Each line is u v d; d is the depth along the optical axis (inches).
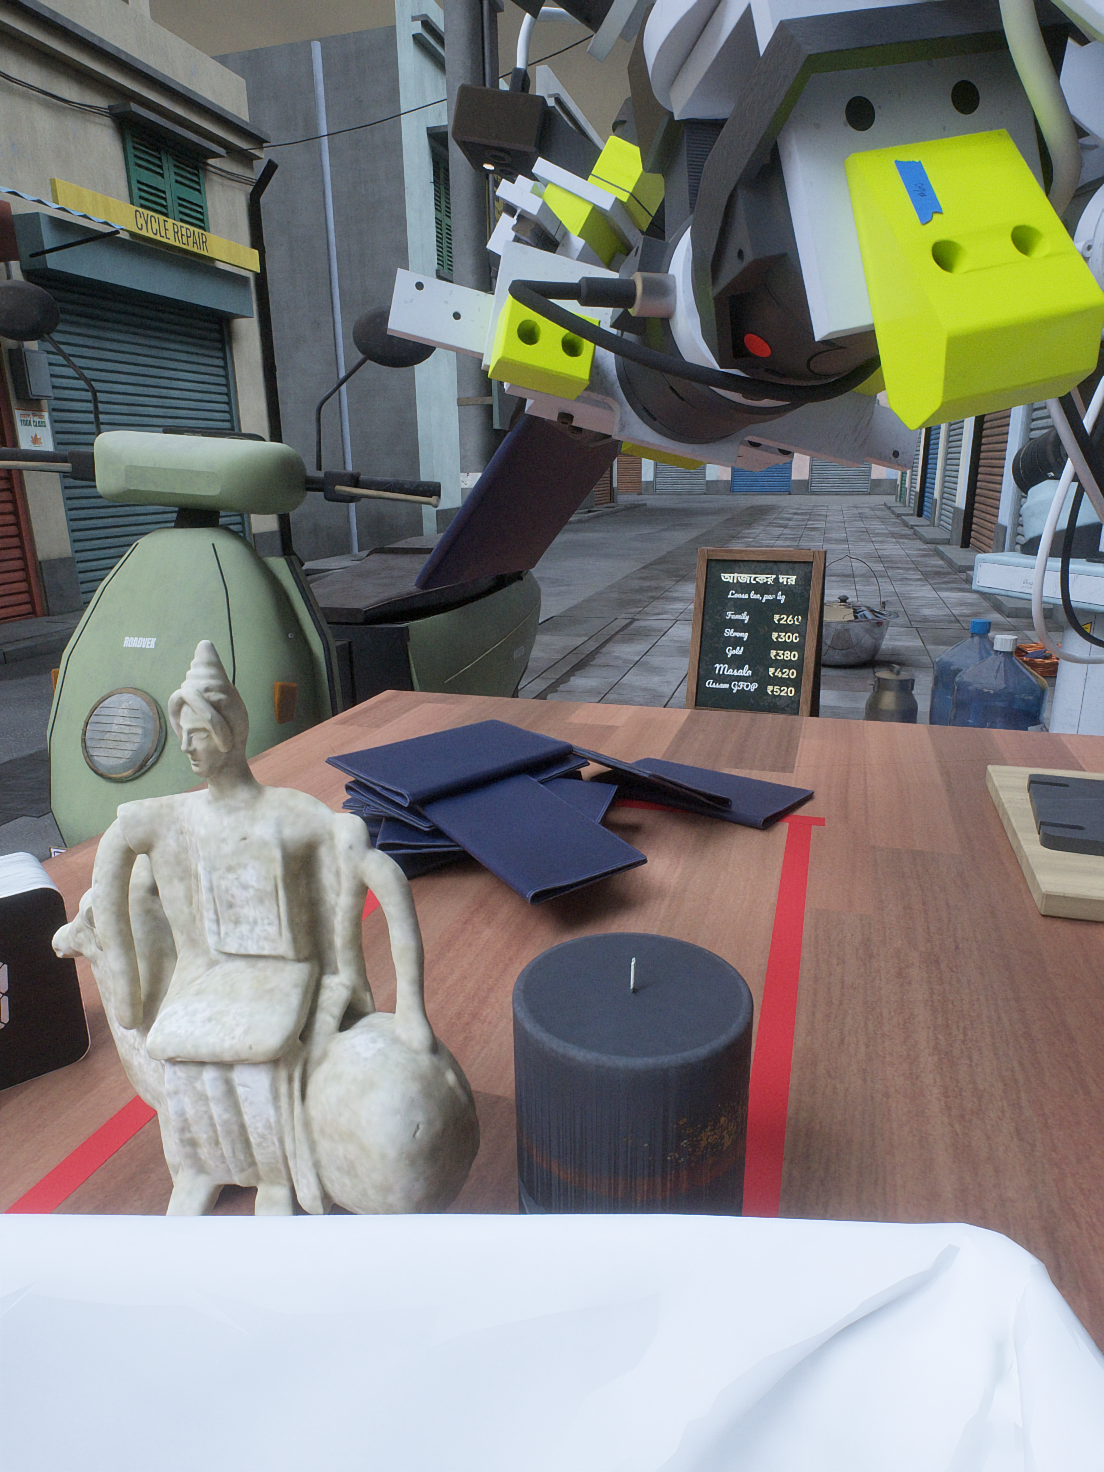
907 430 13.78
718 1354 5.23
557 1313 5.38
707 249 7.95
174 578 49.75
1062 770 28.53
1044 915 20.85
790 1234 5.61
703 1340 5.28
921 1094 15.10
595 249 15.55
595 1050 10.04
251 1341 5.38
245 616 49.06
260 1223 5.76
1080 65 8.34
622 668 185.63
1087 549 69.76
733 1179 10.89
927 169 7.13
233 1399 5.40
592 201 14.62
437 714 38.78
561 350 10.97
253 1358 5.37
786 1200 12.99
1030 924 20.51
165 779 47.30
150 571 50.33
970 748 32.96
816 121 7.13
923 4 7.02
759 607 125.89
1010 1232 12.39
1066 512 70.68
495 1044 16.61
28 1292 5.46
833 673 177.68
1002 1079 15.43
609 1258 5.52
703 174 7.70
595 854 21.21
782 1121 14.53
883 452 13.73
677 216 11.19
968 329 6.68
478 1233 5.64
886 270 7.07
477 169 18.02
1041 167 7.59
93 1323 5.44
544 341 10.92
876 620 175.04
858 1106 14.85
